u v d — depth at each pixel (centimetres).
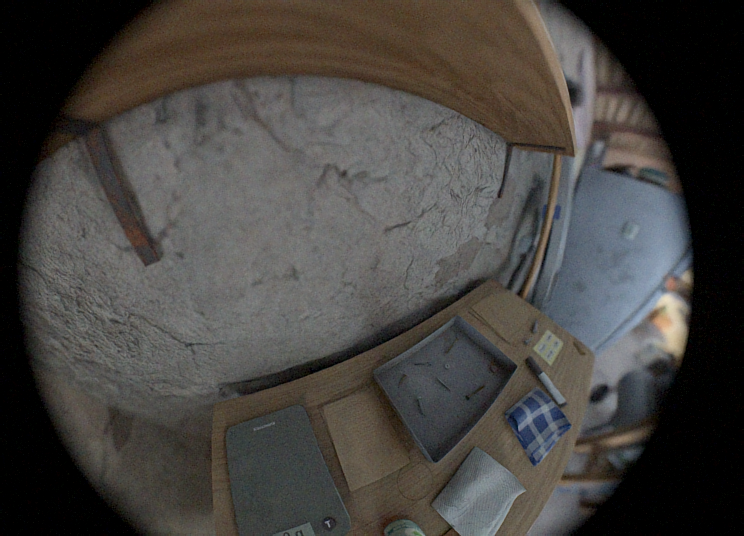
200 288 16.3
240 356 24.6
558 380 19.7
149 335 15.0
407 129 17.8
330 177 18.0
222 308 18.8
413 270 34.0
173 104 6.5
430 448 17.7
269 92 10.1
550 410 15.1
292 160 14.6
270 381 34.7
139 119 5.5
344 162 17.5
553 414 14.4
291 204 17.1
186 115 7.4
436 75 9.4
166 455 20.4
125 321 12.1
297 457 16.8
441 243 32.7
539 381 21.3
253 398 25.6
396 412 23.1
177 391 22.0
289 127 13.1
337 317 30.8
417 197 24.0
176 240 12.8
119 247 9.1
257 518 8.6
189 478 21.7
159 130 7.1
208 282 16.3
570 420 12.7
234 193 13.1
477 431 18.2
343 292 28.4
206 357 22.4
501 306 40.3
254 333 23.3
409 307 41.8
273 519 8.9
